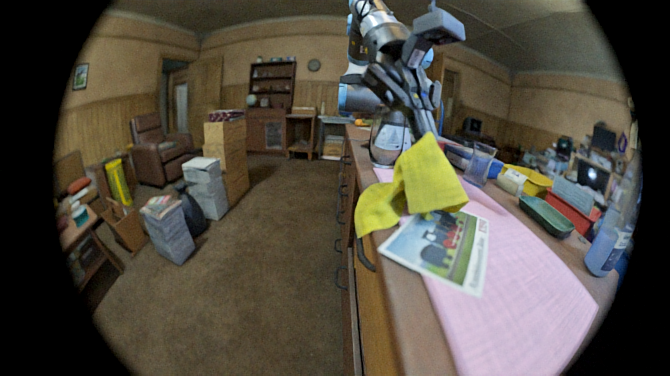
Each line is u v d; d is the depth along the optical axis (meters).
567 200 0.317
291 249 1.108
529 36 1.147
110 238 0.505
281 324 0.608
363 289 0.352
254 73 2.790
